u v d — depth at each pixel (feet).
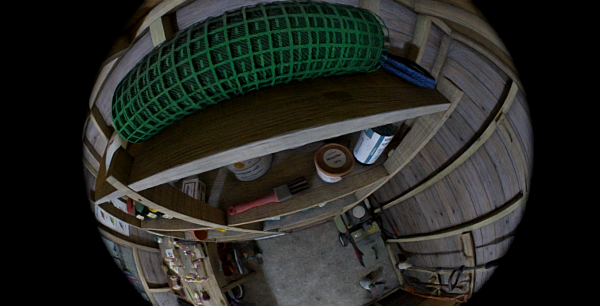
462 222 1.316
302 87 0.422
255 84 0.380
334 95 0.394
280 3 0.214
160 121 0.265
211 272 1.754
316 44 0.287
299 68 0.359
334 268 3.923
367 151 1.089
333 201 2.089
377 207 4.849
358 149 1.175
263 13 0.206
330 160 1.065
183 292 0.971
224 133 0.309
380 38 0.307
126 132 0.178
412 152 0.880
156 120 0.259
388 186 3.982
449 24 0.522
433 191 2.244
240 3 0.491
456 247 1.255
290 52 0.292
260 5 0.204
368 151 1.083
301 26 0.251
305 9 0.236
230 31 0.207
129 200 0.569
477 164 1.113
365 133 1.008
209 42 0.200
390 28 0.905
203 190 1.072
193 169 0.283
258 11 0.210
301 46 0.282
